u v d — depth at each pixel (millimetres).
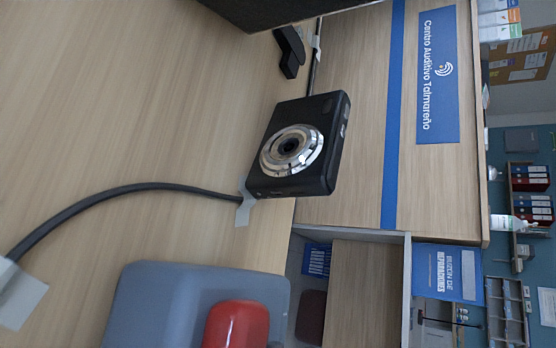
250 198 228
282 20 210
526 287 3021
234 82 225
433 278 1519
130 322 127
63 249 126
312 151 210
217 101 208
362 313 1871
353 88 2039
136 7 157
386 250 1937
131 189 147
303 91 324
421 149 1703
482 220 1410
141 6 160
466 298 1430
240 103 230
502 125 3746
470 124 1637
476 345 3134
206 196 197
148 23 163
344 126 231
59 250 125
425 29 1952
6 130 111
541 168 3173
